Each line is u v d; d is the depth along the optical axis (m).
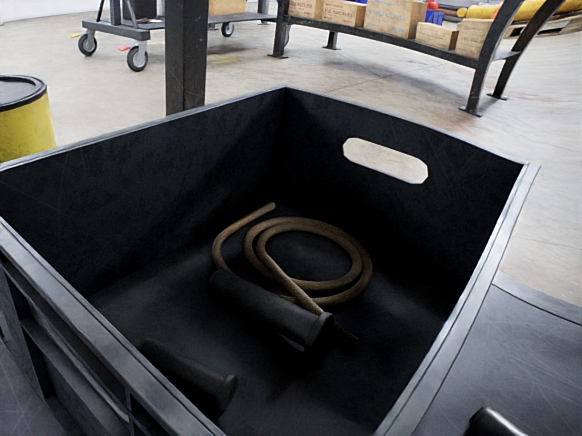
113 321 0.380
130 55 2.034
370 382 0.327
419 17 1.889
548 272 0.780
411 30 1.880
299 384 0.326
